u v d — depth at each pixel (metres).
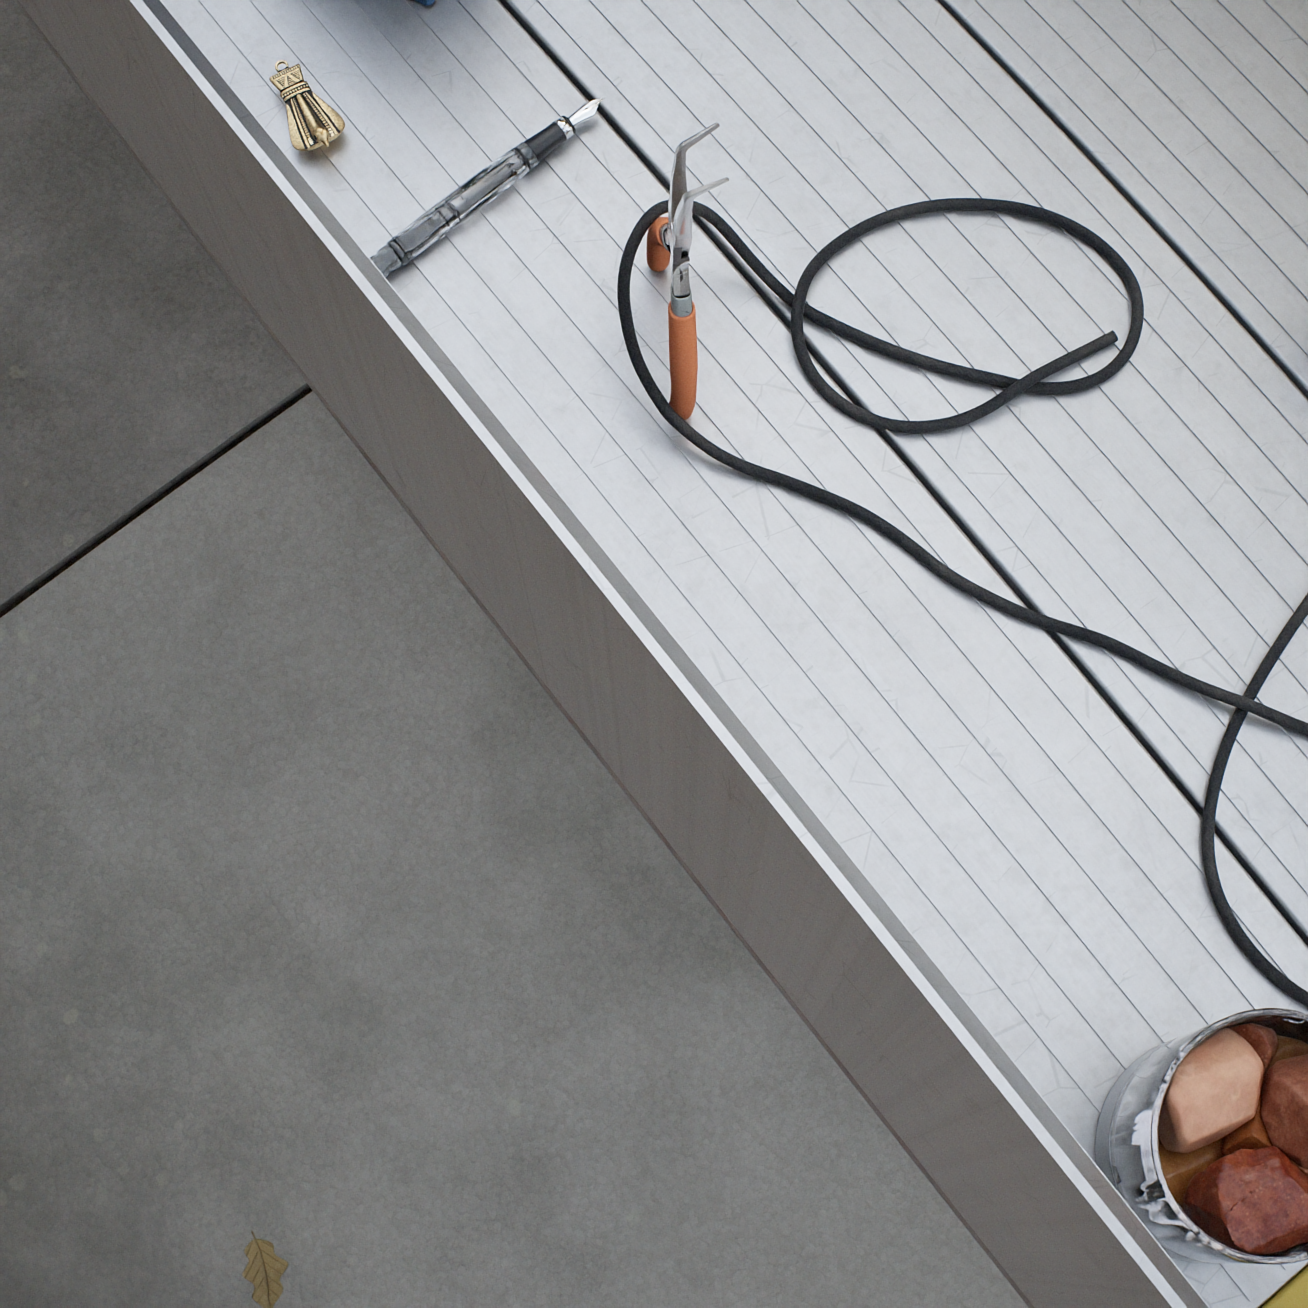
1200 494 0.826
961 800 0.795
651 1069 1.633
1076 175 0.867
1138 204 0.865
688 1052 1.636
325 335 0.720
